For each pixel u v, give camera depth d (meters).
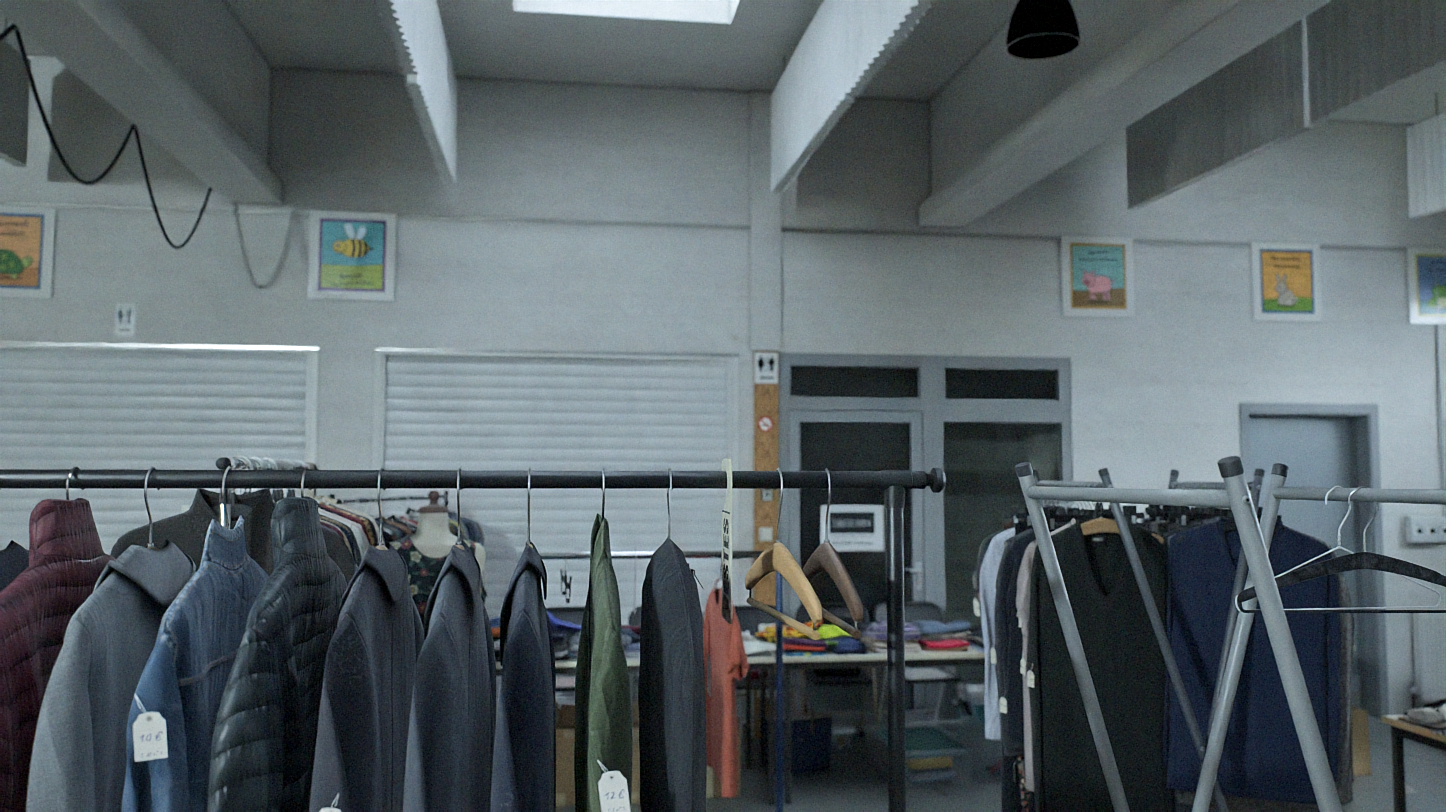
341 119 7.156
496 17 6.338
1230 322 7.928
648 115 7.437
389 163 7.181
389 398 7.128
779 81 6.900
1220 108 6.481
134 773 1.233
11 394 6.819
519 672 1.324
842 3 5.399
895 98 7.685
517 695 1.322
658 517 7.311
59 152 4.678
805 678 7.020
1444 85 7.412
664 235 7.401
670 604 1.397
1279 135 5.944
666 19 6.365
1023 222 7.758
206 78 5.834
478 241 7.229
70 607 1.432
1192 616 3.295
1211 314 7.912
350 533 2.917
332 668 1.285
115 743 1.361
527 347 7.230
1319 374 7.999
